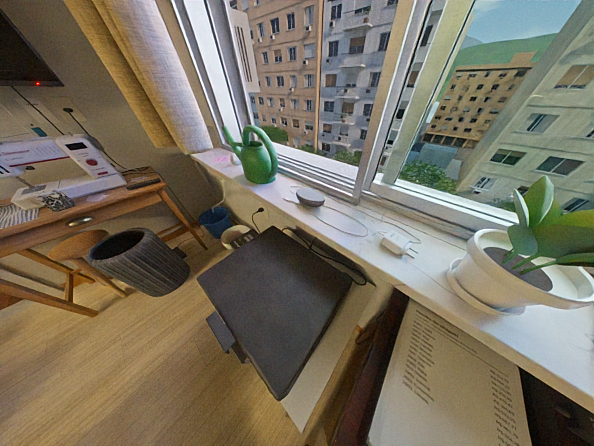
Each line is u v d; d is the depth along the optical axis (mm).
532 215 203
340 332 487
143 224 1344
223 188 1354
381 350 358
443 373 311
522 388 314
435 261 318
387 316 411
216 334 347
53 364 854
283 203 472
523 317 241
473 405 280
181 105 462
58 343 924
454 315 245
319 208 454
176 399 763
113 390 784
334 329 493
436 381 303
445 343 348
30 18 702
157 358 877
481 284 230
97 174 859
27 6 688
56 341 931
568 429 277
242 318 375
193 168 1444
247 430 697
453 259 323
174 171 1345
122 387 792
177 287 1169
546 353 209
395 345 349
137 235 1048
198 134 523
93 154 819
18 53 675
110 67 442
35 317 1025
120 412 731
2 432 686
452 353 335
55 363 857
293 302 404
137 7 338
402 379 304
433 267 308
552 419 285
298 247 543
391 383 301
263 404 754
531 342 217
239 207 1333
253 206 1091
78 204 798
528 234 186
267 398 769
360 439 267
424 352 336
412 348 341
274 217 947
